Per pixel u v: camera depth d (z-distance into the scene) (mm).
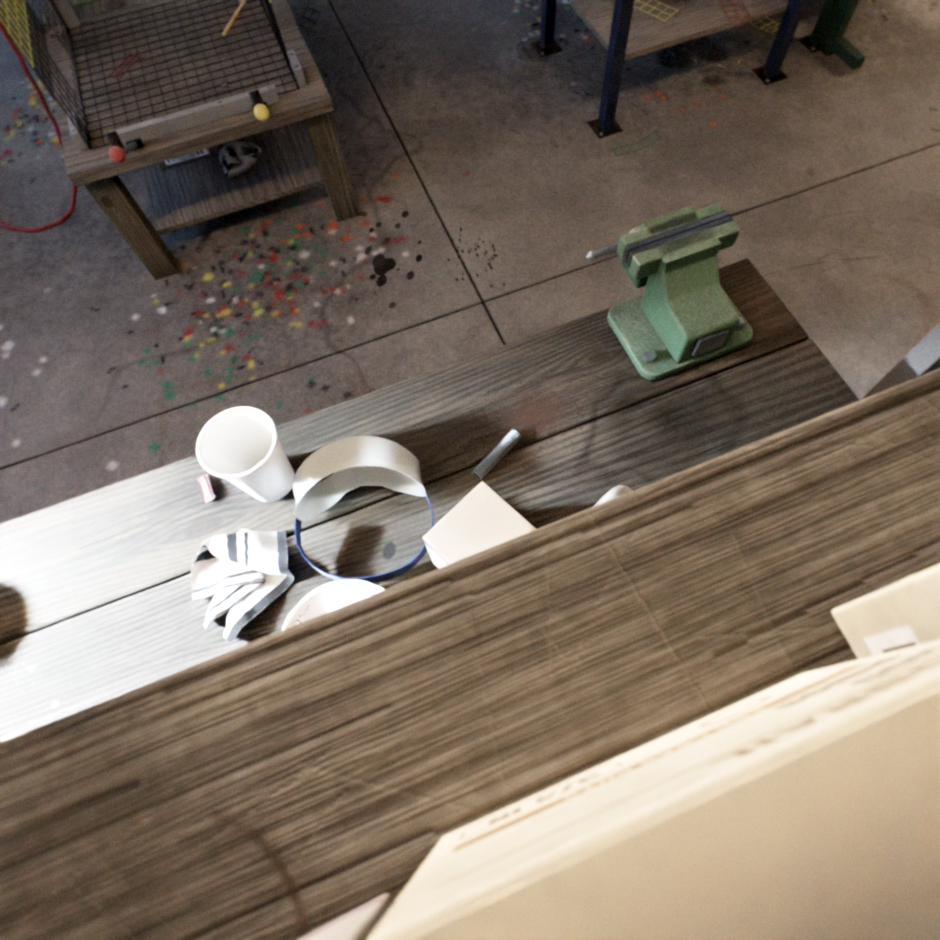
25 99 2535
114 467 1798
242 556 719
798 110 2305
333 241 2132
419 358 1912
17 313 2058
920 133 2226
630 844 84
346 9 2702
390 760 181
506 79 2455
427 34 2601
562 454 779
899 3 2548
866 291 1944
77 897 170
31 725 670
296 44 1870
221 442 717
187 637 703
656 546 205
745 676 187
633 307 853
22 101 2530
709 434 782
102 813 179
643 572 201
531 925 81
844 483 211
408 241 2117
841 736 89
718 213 772
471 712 186
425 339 1941
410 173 2256
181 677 194
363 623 198
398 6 2694
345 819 175
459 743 182
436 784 178
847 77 2371
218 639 700
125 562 745
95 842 176
